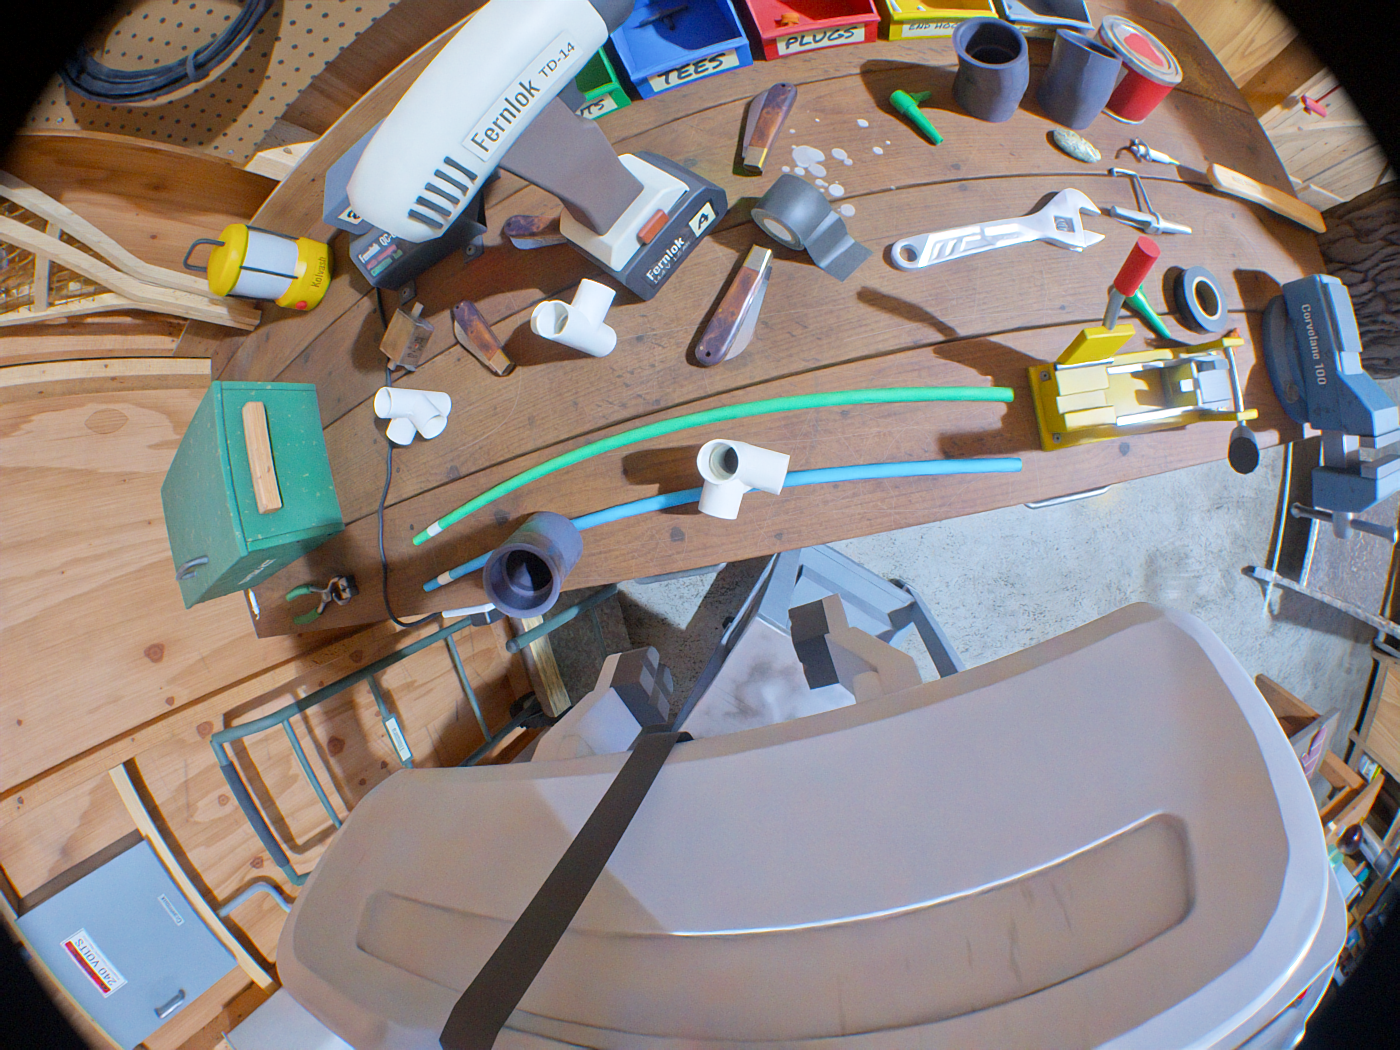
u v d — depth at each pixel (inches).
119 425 17.81
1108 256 9.70
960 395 11.95
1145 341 9.93
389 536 19.48
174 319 19.69
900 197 11.44
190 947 10.51
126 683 16.57
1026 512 42.26
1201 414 9.26
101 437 16.10
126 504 18.76
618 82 11.58
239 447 14.92
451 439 17.40
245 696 25.37
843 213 12.07
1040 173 9.77
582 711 4.52
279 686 30.99
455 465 17.56
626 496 15.79
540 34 4.40
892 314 12.39
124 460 18.52
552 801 3.12
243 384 15.20
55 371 9.67
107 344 13.75
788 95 11.00
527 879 2.53
